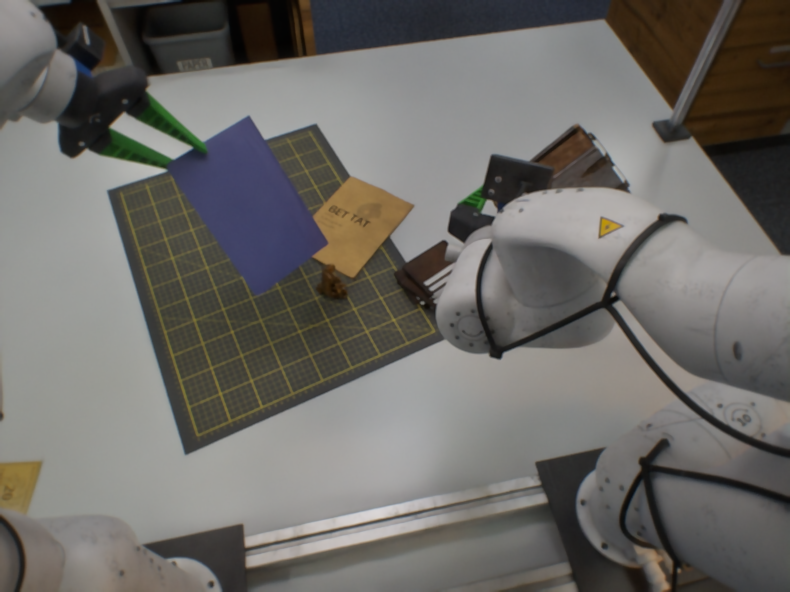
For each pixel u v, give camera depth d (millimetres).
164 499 812
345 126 1264
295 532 747
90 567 436
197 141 737
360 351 941
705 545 412
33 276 1037
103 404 895
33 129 1267
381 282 1019
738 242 1068
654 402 889
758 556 374
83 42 632
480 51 1420
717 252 370
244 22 1785
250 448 853
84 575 432
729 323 330
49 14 1706
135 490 819
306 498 811
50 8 1724
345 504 806
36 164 1203
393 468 834
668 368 922
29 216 1120
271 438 861
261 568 745
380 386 908
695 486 414
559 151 737
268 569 751
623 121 1266
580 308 476
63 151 652
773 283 318
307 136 1242
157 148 1228
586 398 893
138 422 877
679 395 354
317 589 745
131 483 825
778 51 1883
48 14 1706
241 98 1323
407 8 2981
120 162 1205
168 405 893
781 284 315
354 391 903
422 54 1415
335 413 883
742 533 380
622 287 381
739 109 2064
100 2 1354
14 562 344
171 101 1319
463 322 517
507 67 1382
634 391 899
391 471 831
